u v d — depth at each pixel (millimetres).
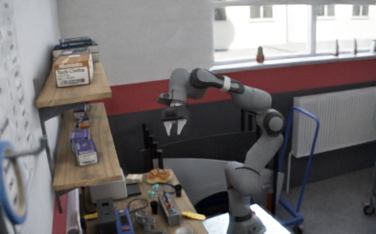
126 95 2845
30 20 1133
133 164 3039
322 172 3701
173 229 1628
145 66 2820
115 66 2751
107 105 2824
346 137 3486
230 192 1792
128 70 2790
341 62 3358
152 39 2772
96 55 1628
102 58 2703
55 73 1137
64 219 1315
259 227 1850
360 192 3425
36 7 1315
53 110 1114
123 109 2872
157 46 2800
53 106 1110
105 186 1855
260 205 2774
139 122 2944
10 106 694
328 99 3283
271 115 1621
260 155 1698
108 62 2726
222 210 3333
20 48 908
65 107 1123
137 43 2748
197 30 2855
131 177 2087
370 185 3535
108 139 1453
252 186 1648
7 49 721
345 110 3378
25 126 825
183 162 2400
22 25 970
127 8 2645
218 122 3155
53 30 1989
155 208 1742
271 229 1870
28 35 1064
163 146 2643
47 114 1112
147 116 2949
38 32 1313
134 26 2702
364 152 3813
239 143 2813
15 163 403
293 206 3305
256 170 1692
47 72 1478
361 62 3434
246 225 1786
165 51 2831
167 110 1552
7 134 639
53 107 1111
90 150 1216
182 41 2847
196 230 1611
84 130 1402
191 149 2704
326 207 3235
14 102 737
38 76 1195
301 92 3319
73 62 1141
